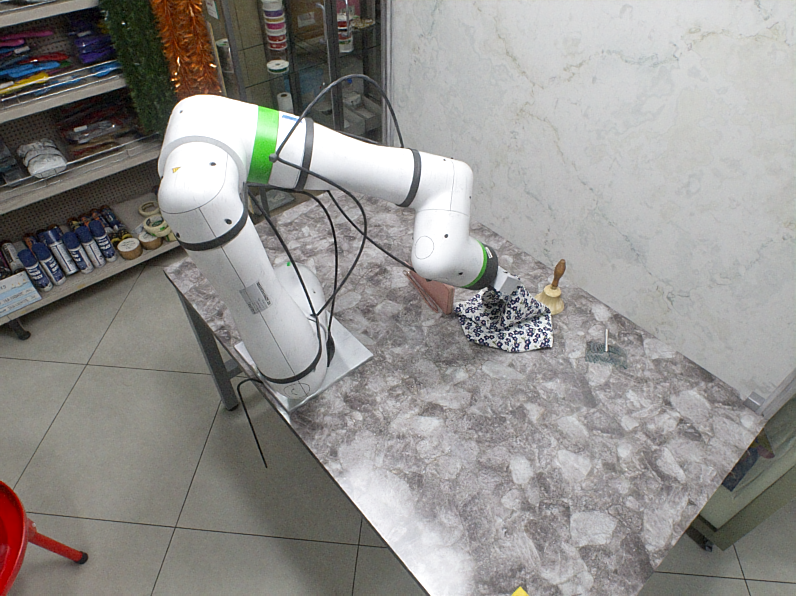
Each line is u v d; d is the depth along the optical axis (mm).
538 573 972
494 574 970
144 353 2208
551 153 1336
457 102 1500
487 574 970
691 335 1275
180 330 2294
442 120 1583
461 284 1037
